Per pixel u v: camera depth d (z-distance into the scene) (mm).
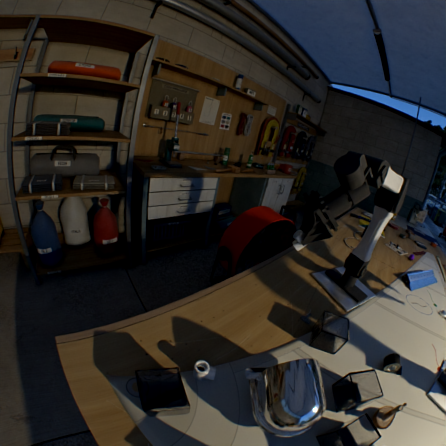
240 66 2037
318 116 3860
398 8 864
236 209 2710
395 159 3009
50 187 820
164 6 1136
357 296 595
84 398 120
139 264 1483
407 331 437
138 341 305
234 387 268
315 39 2166
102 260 1215
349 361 349
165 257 1689
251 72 2188
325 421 189
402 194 505
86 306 891
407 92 2401
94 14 768
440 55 1056
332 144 3864
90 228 1495
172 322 386
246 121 2449
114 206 1613
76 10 625
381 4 950
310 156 4052
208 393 243
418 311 537
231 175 1851
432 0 488
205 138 2109
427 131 2513
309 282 667
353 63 2411
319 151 4082
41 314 610
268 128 2641
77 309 830
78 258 1113
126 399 169
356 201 394
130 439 89
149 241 1628
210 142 2181
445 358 265
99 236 1208
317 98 3350
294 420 154
